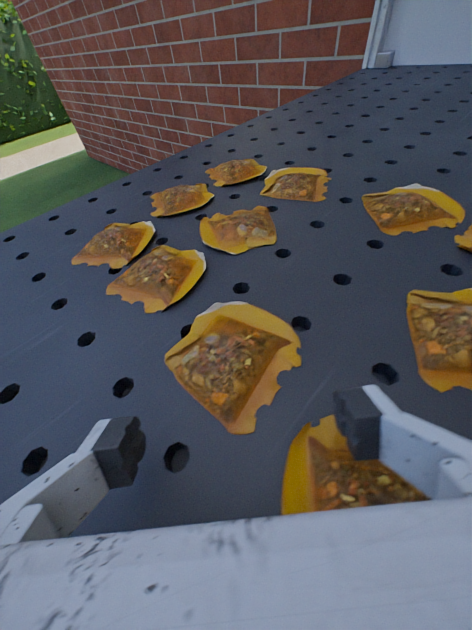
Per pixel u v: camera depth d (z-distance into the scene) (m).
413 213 0.207
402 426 0.072
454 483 0.056
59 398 0.143
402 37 0.566
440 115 0.356
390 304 0.158
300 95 0.960
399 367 0.131
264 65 0.987
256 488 0.105
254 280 0.186
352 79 0.565
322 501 0.099
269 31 0.907
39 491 0.070
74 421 0.134
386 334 0.144
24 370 0.159
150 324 0.171
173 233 0.242
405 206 0.208
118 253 0.227
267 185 0.278
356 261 0.186
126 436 0.089
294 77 0.938
